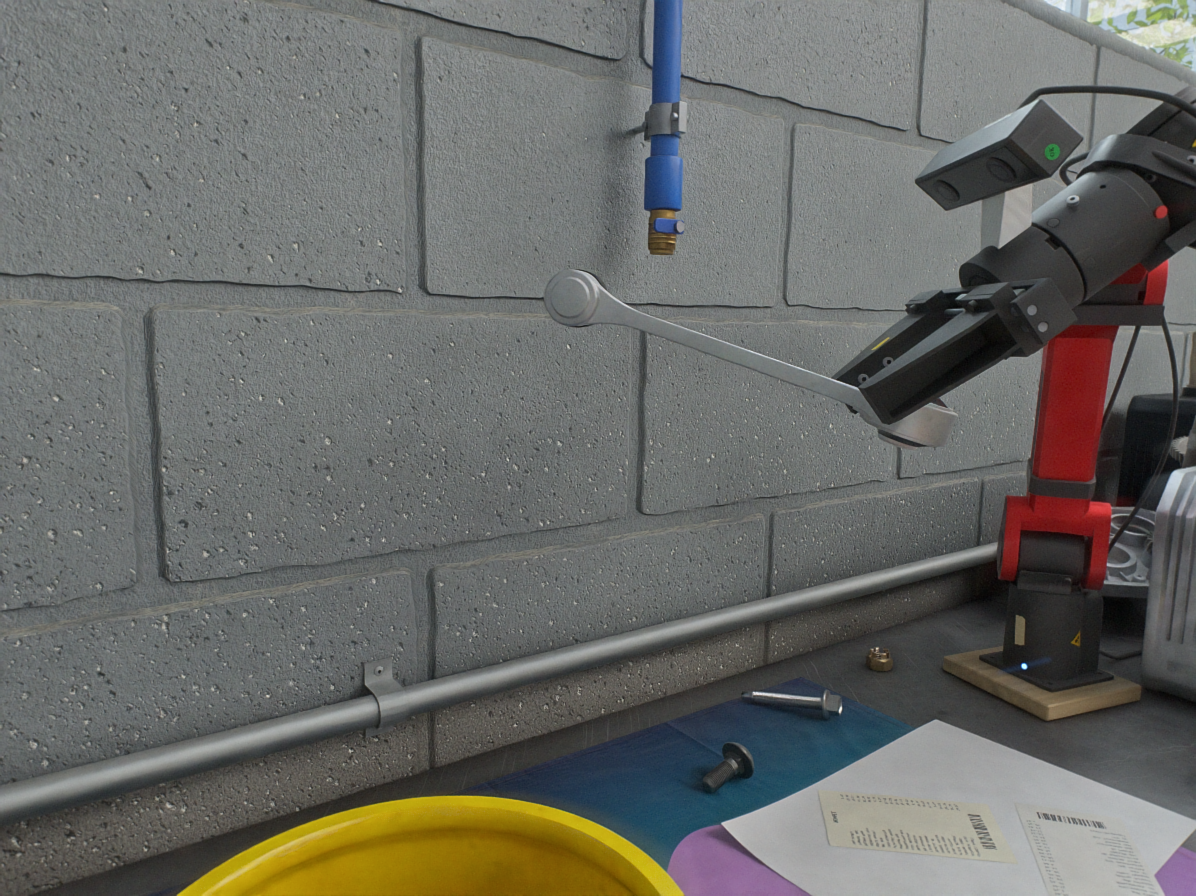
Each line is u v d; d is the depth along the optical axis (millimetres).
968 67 996
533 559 723
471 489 680
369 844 255
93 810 549
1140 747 742
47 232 496
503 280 673
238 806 604
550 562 734
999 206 469
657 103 684
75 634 530
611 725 764
